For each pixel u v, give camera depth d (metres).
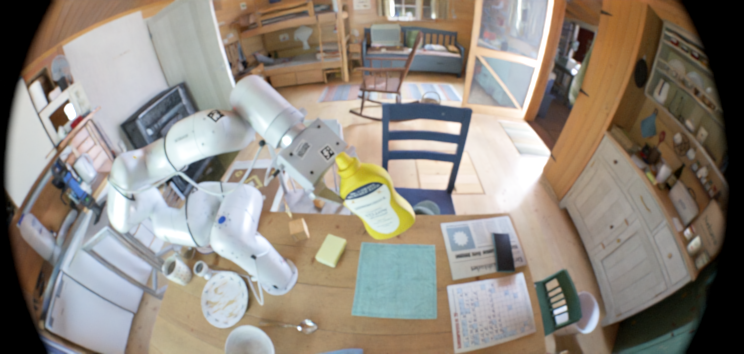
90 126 0.779
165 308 0.449
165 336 0.376
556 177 1.581
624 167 0.742
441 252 0.617
